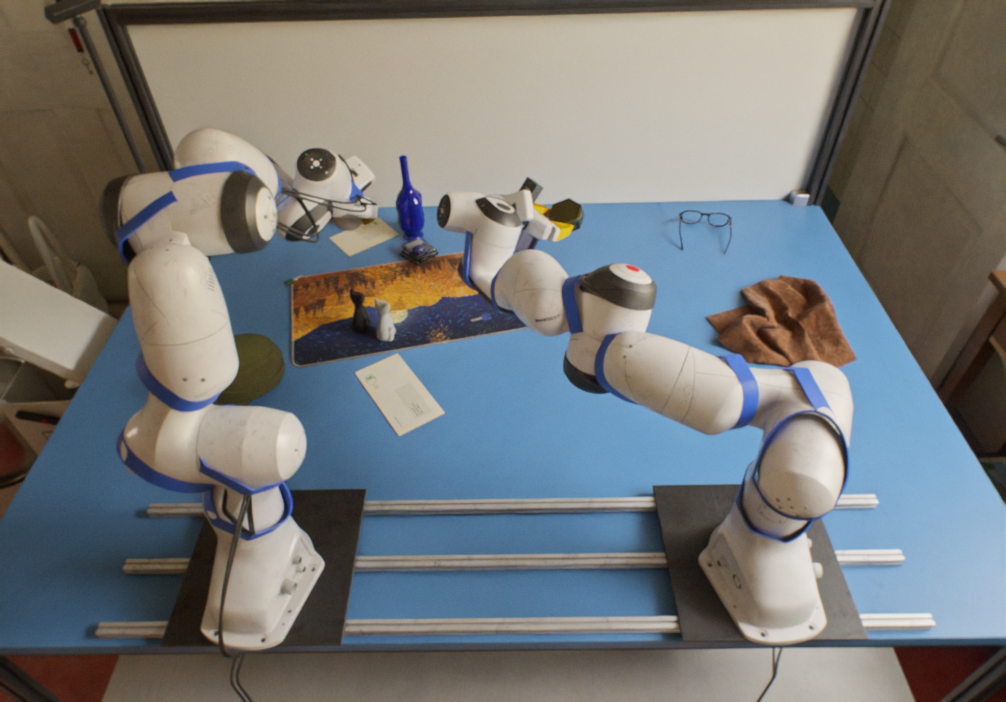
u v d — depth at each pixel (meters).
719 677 1.621
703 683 1.612
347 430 1.455
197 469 0.937
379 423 1.467
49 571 1.236
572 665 1.648
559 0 1.636
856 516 1.280
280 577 1.111
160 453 0.927
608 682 1.619
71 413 1.507
